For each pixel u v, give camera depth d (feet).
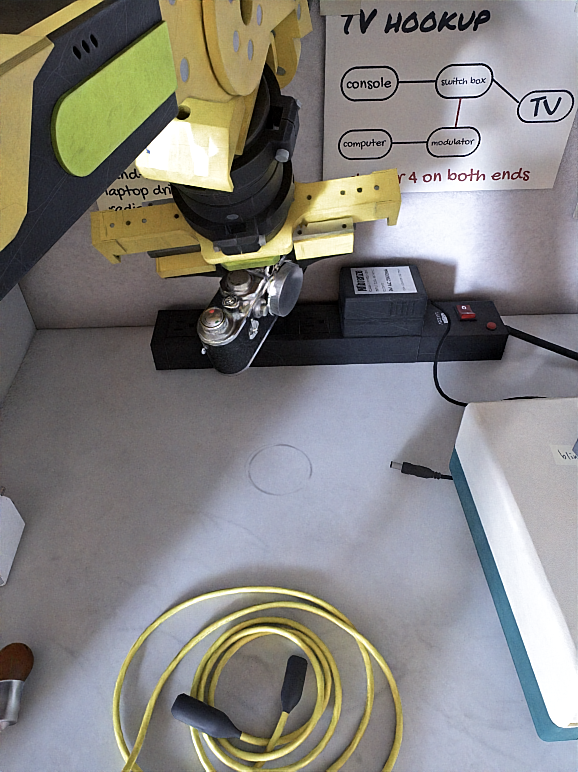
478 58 1.461
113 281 1.910
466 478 1.381
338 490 1.502
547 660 1.004
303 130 1.588
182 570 1.344
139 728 1.106
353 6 1.375
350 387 1.783
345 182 1.104
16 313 1.876
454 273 1.923
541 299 2.006
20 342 1.898
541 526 1.108
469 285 1.958
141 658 1.201
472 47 1.443
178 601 1.289
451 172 1.666
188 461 1.581
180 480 1.534
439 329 1.811
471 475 1.345
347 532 1.410
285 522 1.434
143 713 1.124
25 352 1.932
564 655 0.945
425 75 1.485
